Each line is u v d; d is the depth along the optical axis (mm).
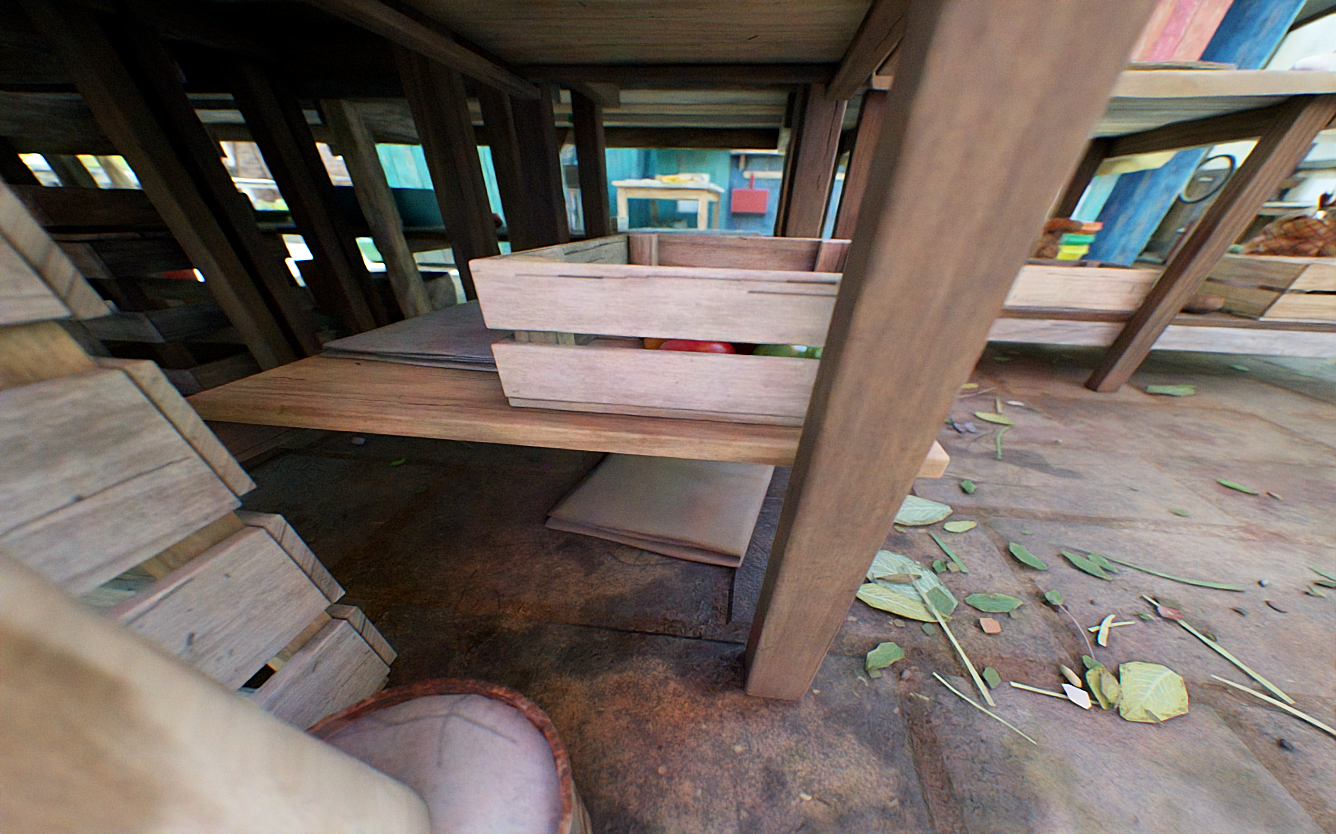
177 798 100
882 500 222
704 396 294
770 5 345
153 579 322
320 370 384
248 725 122
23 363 170
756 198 3203
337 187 1293
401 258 1142
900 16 295
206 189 808
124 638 101
